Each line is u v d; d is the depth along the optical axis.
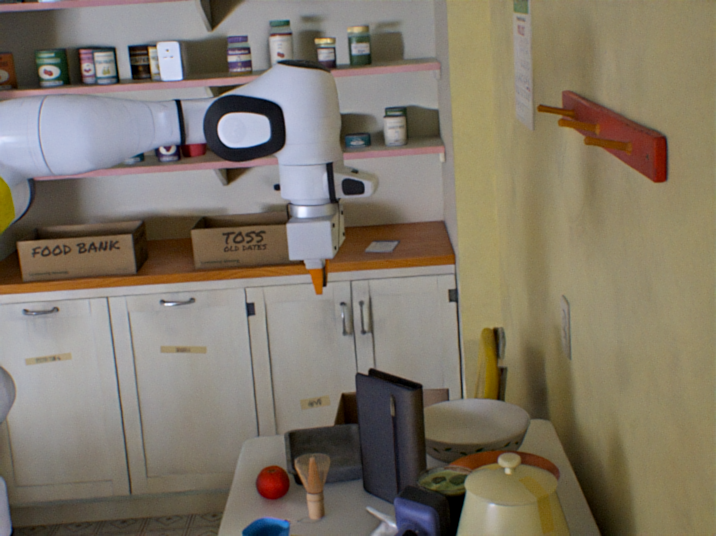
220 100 1.489
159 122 1.607
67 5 3.677
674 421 1.440
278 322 3.680
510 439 2.107
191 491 3.833
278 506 2.054
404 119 3.839
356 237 3.955
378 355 3.702
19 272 3.797
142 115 1.591
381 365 3.710
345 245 3.843
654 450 1.562
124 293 3.675
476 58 3.336
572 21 1.967
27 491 3.817
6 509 1.723
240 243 3.622
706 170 1.226
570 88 2.024
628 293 1.653
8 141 1.523
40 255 3.637
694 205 1.280
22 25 4.000
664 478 1.517
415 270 3.646
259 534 1.786
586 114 1.795
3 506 1.713
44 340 3.703
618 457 1.817
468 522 1.659
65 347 3.708
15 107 1.532
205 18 3.874
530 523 1.618
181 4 3.975
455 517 1.789
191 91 4.044
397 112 3.943
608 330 1.821
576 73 1.957
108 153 1.544
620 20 1.596
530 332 2.818
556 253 2.308
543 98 2.350
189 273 3.617
